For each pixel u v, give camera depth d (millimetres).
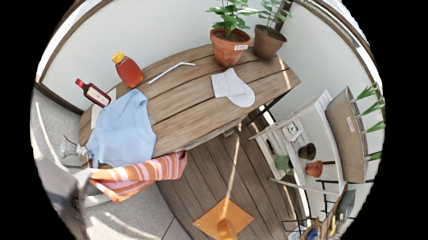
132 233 238
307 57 347
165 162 256
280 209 715
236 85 304
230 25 199
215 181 867
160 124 277
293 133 523
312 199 510
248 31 435
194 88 315
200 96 306
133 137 234
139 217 379
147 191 640
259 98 307
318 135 454
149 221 423
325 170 399
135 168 156
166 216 622
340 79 207
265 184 839
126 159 216
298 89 515
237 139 999
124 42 237
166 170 261
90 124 271
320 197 410
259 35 277
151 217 470
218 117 285
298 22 259
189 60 360
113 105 282
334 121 205
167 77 332
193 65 348
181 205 776
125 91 317
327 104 268
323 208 333
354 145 110
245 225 674
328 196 319
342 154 171
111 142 188
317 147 475
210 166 914
